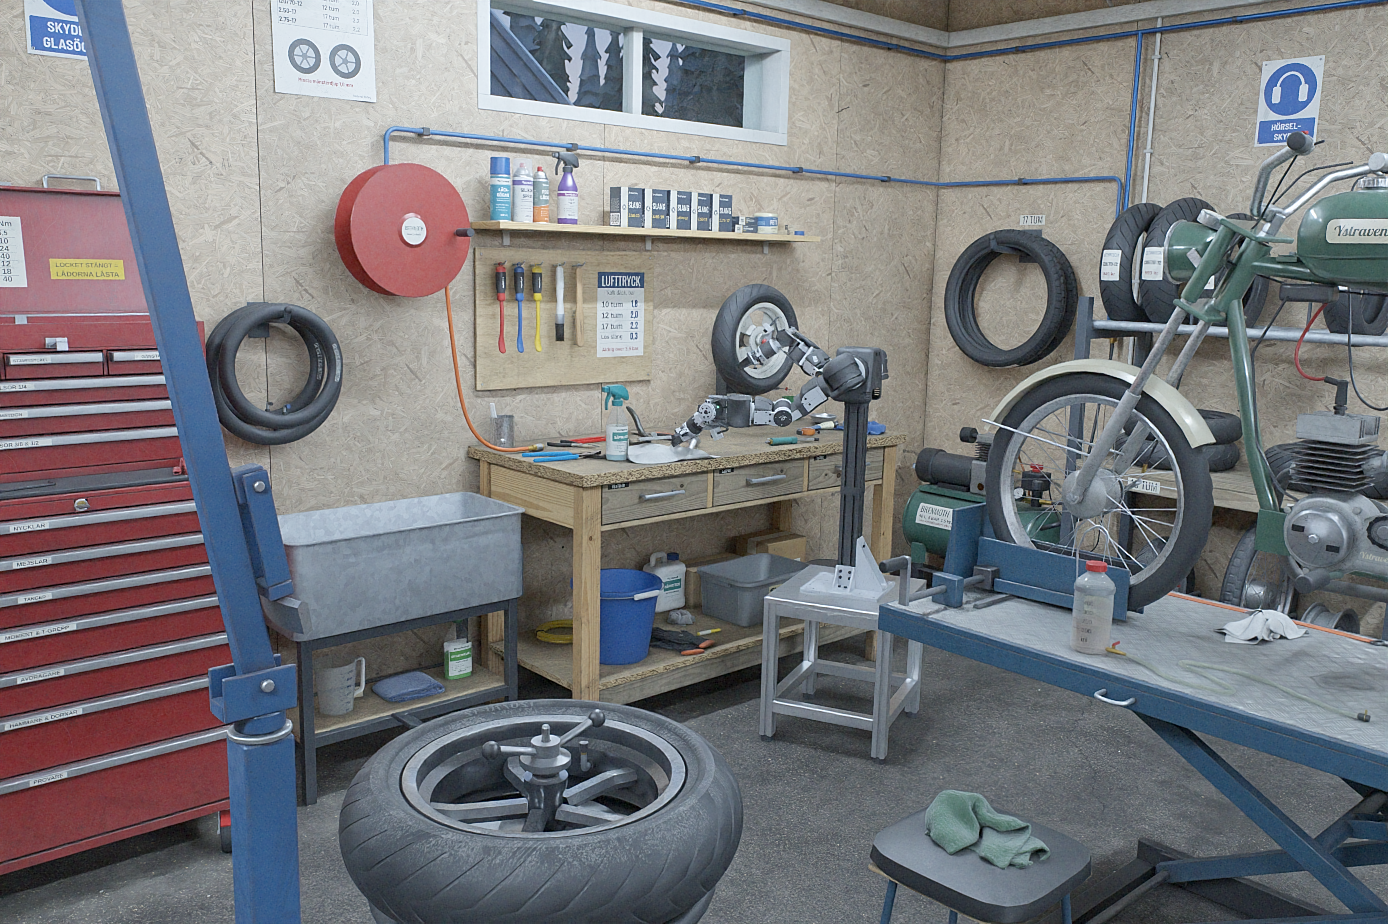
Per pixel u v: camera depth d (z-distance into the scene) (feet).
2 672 8.119
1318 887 9.371
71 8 9.325
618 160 13.179
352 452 11.507
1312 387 13.516
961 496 16.077
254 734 3.606
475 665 12.200
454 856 3.825
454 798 4.710
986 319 16.744
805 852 9.729
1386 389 12.937
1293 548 7.258
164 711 8.911
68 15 9.318
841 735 12.165
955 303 16.330
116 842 9.618
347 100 10.965
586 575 11.163
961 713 12.845
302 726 10.220
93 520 8.302
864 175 15.843
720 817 4.210
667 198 13.201
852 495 11.841
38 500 8.110
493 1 12.224
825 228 15.643
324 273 11.054
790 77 14.805
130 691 8.721
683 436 11.682
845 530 11.927
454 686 11.591
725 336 13.545
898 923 8.712
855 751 11.773
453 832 3.908
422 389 11.927
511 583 11.424
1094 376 8.406
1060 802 10.756
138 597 8.661
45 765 8.393
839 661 14.432
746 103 15.180
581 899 3.778
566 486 11.242
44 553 8.191
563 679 11.568
